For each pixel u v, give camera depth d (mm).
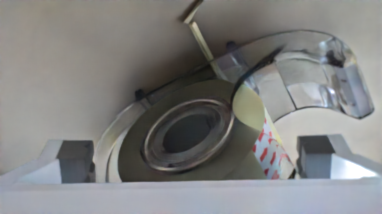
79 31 229
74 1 222
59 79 238
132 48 237
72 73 238
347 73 204
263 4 238
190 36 239
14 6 219
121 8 227
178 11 232
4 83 234
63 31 228
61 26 227
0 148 249
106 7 226
